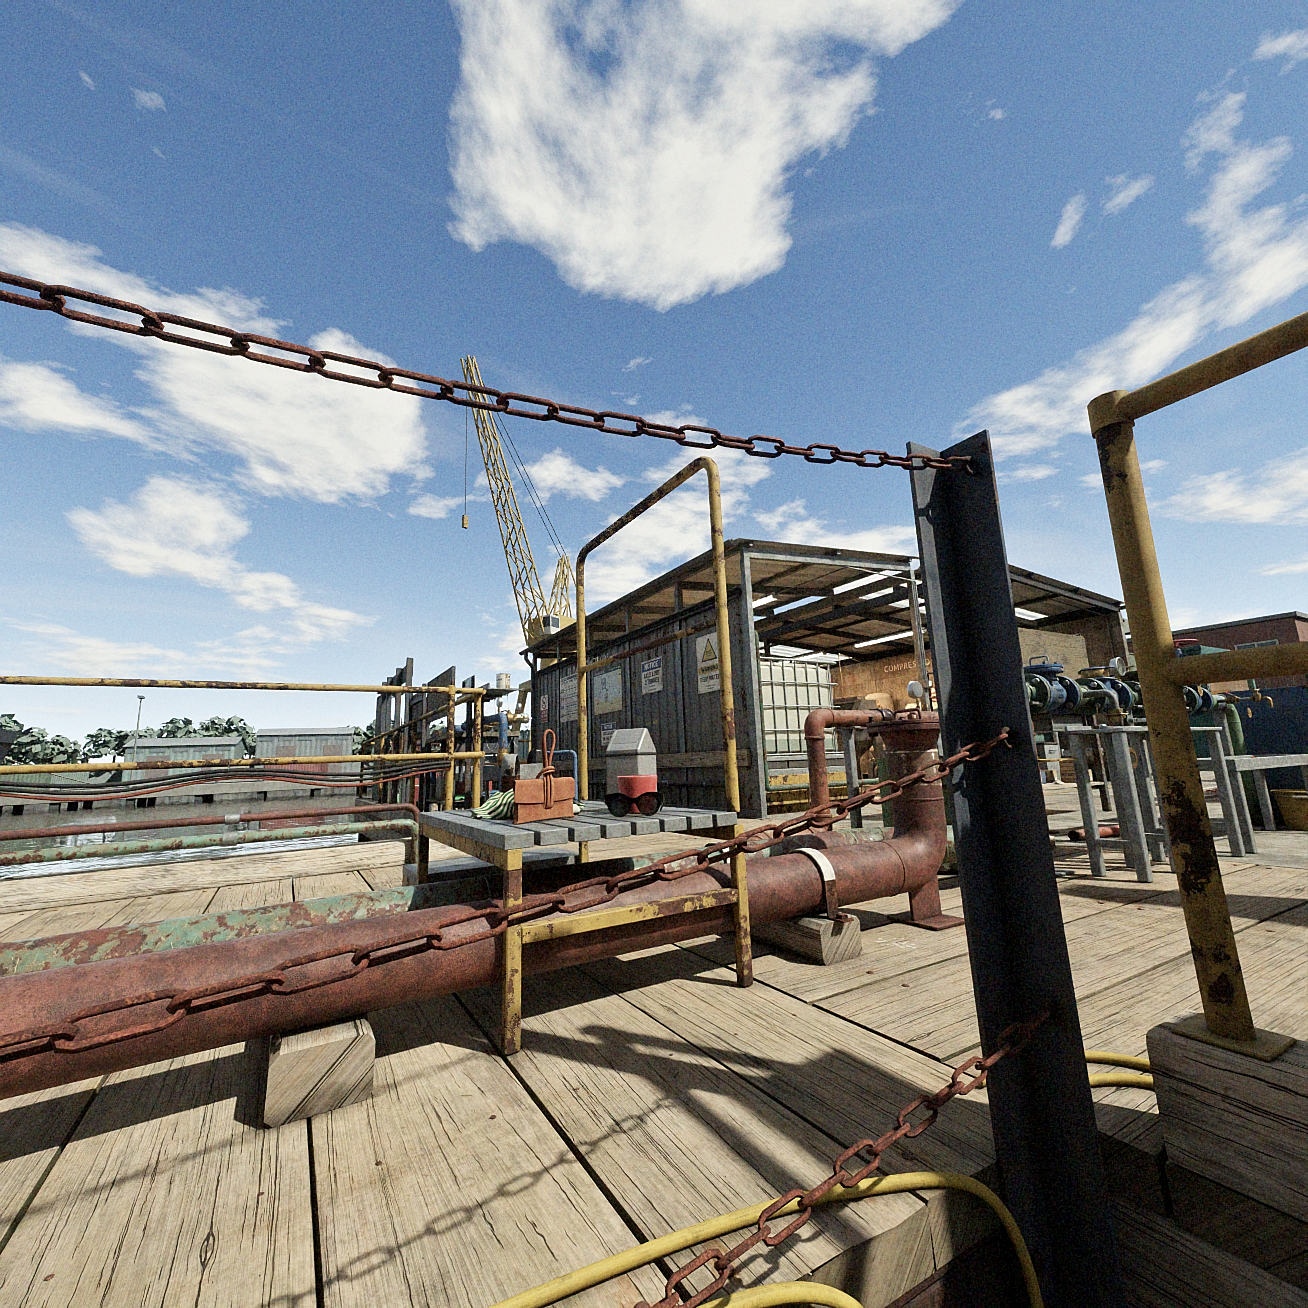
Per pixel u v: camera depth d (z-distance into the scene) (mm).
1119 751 2509
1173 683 878
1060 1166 825
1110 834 3620
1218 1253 766
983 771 939
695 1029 1234
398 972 1108
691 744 6477
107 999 922
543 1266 676
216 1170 868
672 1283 513
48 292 407
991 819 925
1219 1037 806
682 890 1451
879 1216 727
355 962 432
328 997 1051
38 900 2819
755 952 1704
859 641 12184
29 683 2966
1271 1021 1203
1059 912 841
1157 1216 819
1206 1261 775
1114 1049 1105
